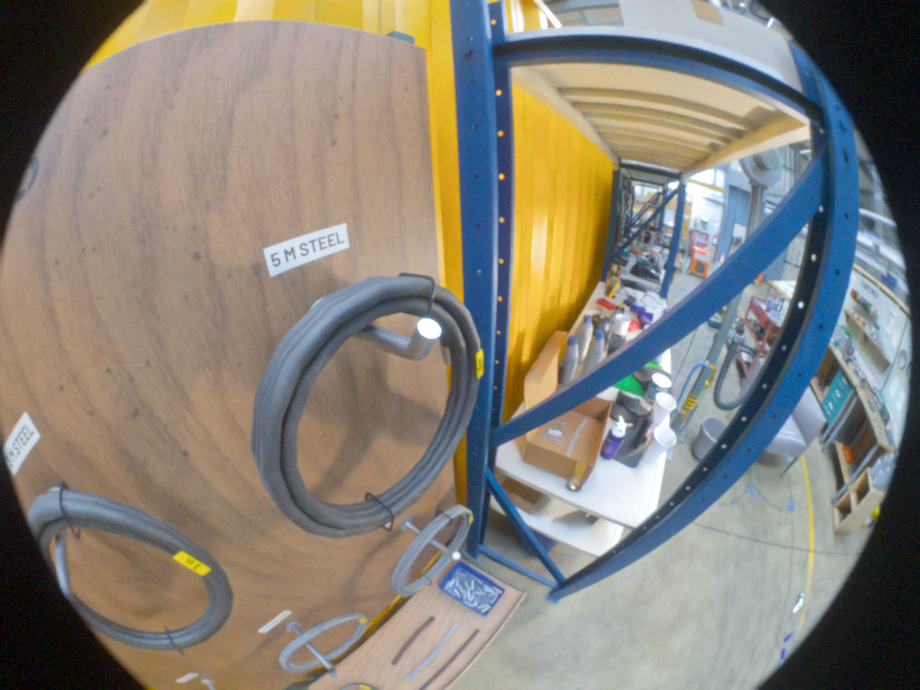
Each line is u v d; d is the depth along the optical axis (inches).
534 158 32.85
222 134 4.95
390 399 15.82
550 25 23.41
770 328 63.96
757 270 7.73
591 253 82.31
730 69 3.48
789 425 40.08
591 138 34.33
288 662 9.42
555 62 9.20
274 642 10.73
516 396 56.46
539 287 44.84
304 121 6.93
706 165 27.69
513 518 34.17
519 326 41.10
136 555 3.80
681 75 8.00
